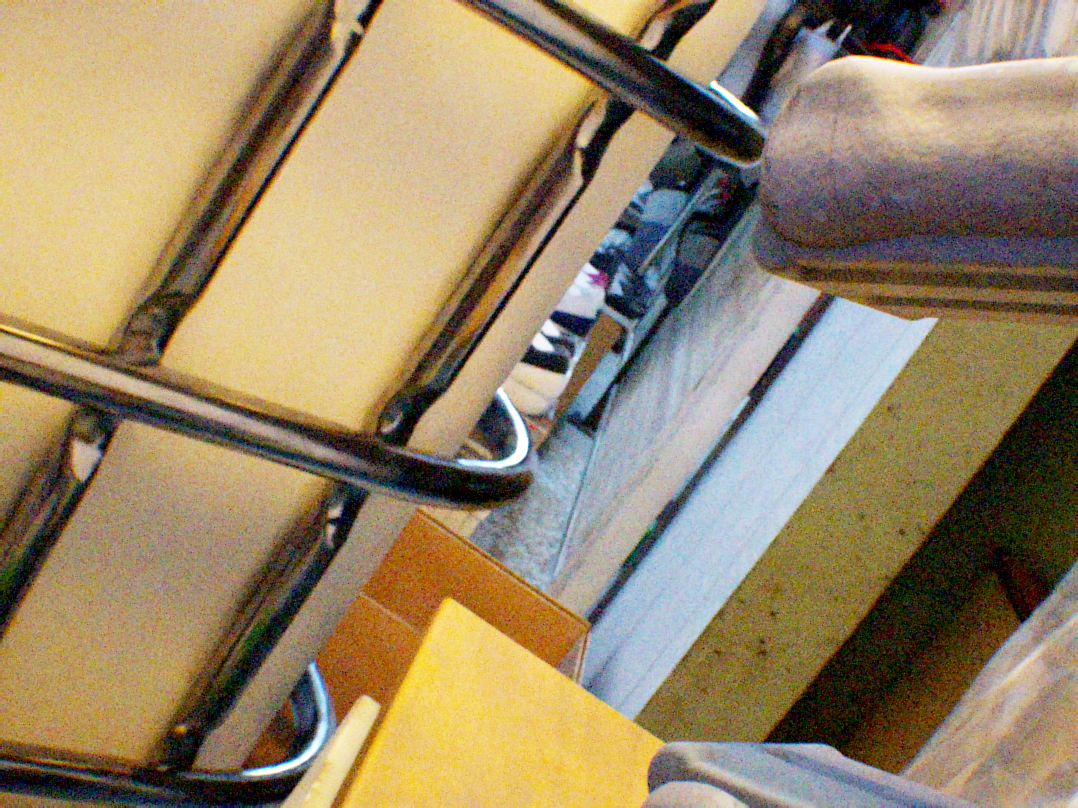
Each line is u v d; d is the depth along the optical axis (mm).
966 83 84
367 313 705
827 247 89
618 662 2010
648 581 2191
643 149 752
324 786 514
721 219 3499
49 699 736
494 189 702
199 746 791
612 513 2440
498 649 583
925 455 1595
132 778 752
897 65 88
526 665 586
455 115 667
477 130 678
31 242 594
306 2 598
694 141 709
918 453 1595
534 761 523
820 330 2191
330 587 807
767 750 96
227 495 723
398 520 820
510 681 566
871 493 1610
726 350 2422
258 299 669
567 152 691
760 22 2356
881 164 85
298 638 818
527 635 2112
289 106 596
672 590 1988
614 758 562
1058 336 1553
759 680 1667
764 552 1636
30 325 586
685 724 1687
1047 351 1558
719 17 722
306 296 681
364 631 1761
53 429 649
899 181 85
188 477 704
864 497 1611
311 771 568
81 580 705
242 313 668
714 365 2429
